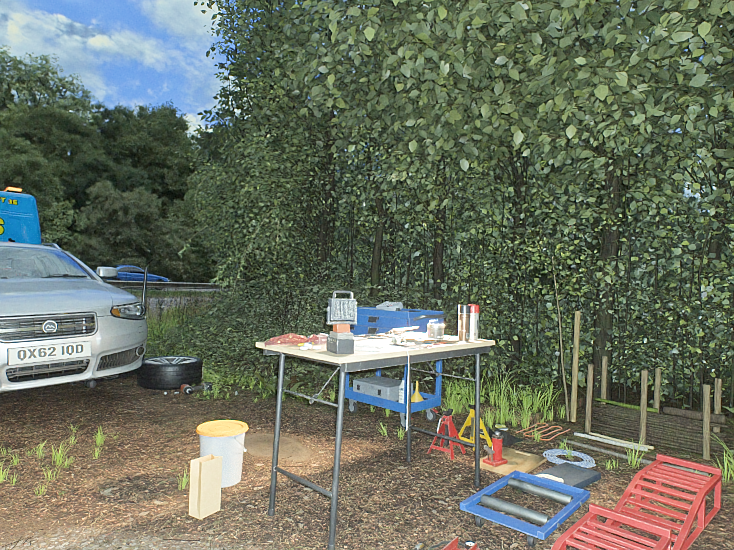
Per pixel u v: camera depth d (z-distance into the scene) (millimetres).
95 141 40546
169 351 6577
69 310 3763
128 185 38930
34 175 31087
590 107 3579
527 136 5339
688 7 3027
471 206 5914
